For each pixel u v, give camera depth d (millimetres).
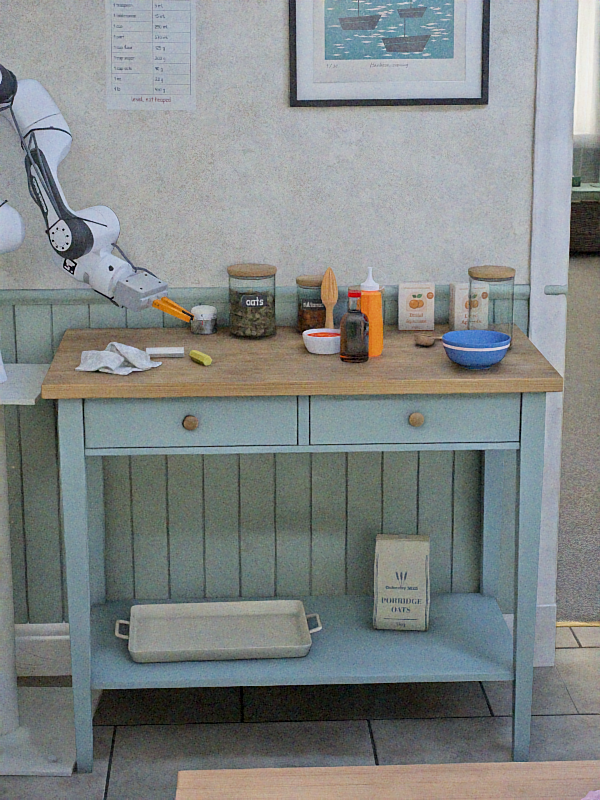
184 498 4066
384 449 3480
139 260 3921
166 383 3385
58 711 3916
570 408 6788
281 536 4104
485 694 4044
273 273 3787
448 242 3948
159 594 4126
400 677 3622
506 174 3914
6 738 3776
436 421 3471
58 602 4118
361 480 4078
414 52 3824
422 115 3869
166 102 3829
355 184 3902
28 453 4018
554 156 3894
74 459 3445
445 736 3813
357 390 3408
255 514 4086
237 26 3797
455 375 3444
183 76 3816
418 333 3865
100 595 4033
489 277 3615
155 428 3443
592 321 8562
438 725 3870
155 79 3815
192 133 3852
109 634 3850
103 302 3930
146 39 3791
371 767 1710
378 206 3917
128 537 4084
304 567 4128
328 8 3789
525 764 1716
